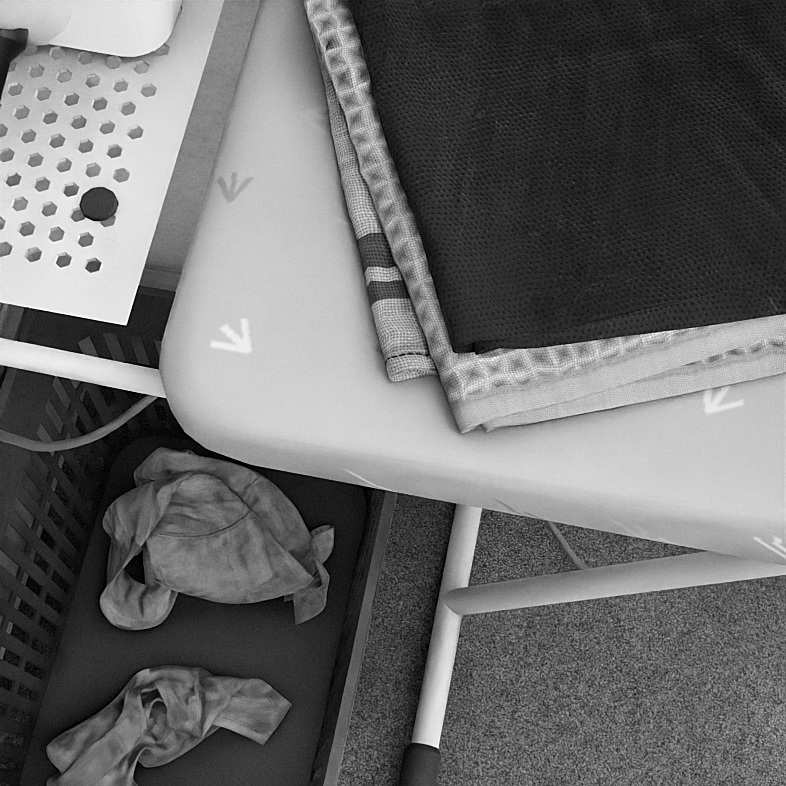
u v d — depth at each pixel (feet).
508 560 4.349
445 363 1.452
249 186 1.582
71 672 4.192
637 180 1.523
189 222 3.655
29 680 4.041
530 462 1.455
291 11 1.676
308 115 1.619
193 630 4.244
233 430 1.474
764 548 1.470
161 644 4.227
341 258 1.547
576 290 1.471
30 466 3.851
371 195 1.534
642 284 1.474
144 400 3.434
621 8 1.612
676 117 1.555
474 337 1.426
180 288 1.550
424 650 4.238
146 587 4.247
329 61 1.577
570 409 1.459
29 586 4.307
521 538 4.377
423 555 4.354
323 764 3.519
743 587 4.321
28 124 1.698
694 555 3.483
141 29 1.696
